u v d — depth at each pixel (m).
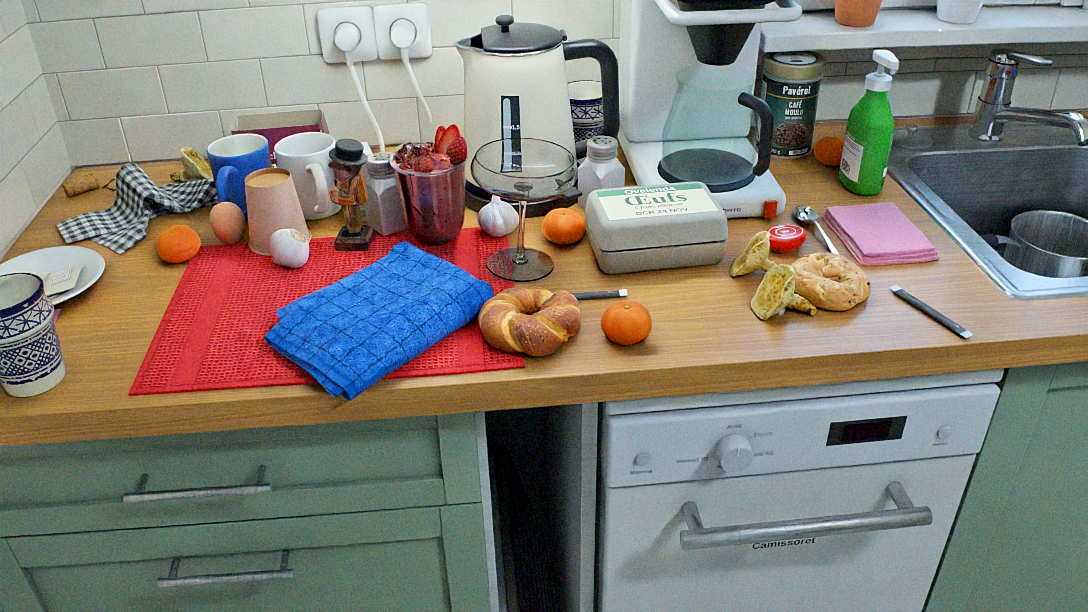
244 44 1.291
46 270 1.087
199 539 1.021
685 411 0.966
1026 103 1.459
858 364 0.930
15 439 0.881
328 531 1.032
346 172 1.067
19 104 1.208
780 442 0.992
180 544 1.023
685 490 1.025
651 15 1.178
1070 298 0.996
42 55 1.269
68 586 1.056
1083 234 1.357
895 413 0.985
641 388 0.919
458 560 1.079
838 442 1.000
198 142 1.365
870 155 1.183
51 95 1.302
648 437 0.968
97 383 0.907
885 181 1.256
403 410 0.906
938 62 1.406
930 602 1.219
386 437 0.973
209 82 1.316
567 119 1.172
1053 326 0.951
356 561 1.075
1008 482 1.099
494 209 1.115
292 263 1.063
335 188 1.087
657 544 1.071
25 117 1.224
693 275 1.056
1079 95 1.460
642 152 1.259
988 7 1.363
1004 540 1.174
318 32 1.293
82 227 1.175
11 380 0.874
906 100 1.438
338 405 0.895
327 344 0.900
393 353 0.898
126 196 1.205
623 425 0.956
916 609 1.197
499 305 0.941
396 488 1.005
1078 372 1.009
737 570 1.112
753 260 1.022
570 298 0.960
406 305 0.944
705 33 1.071
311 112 1.319
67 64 1.280
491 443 1.734
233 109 1.344
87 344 0.966
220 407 0.882
